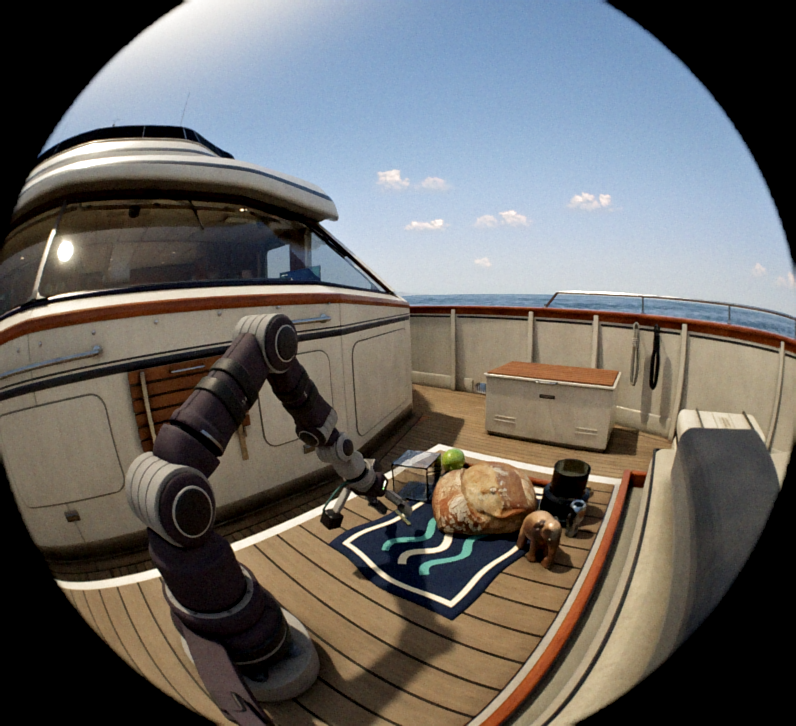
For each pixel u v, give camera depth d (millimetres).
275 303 1630
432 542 545
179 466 216
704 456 269
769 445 932
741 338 1307
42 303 793
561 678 201
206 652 166
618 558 398
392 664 282
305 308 1774
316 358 1844
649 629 147
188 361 1288
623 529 469
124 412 1079
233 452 1499
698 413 1371
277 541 541
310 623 351
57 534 646
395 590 427
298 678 217
